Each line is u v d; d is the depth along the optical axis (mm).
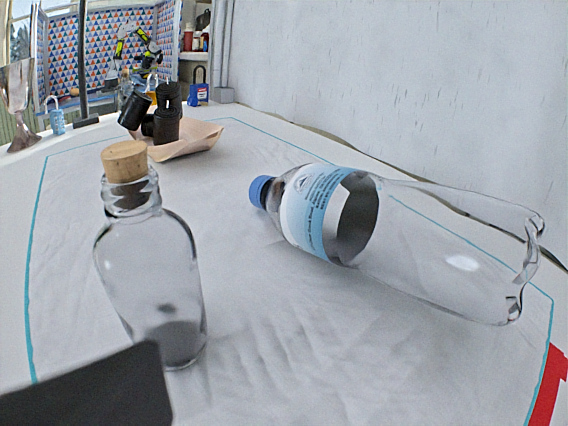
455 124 296
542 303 156
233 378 115
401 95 329
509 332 136
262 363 124
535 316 145
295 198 166
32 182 246
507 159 248
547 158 202
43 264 149
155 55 1472
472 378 112
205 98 589
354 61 381
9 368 79
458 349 130
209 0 1827
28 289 128
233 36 570
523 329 137
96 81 1652
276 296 162
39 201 214
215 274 172
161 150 278
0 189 224
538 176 216
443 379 114
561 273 191
